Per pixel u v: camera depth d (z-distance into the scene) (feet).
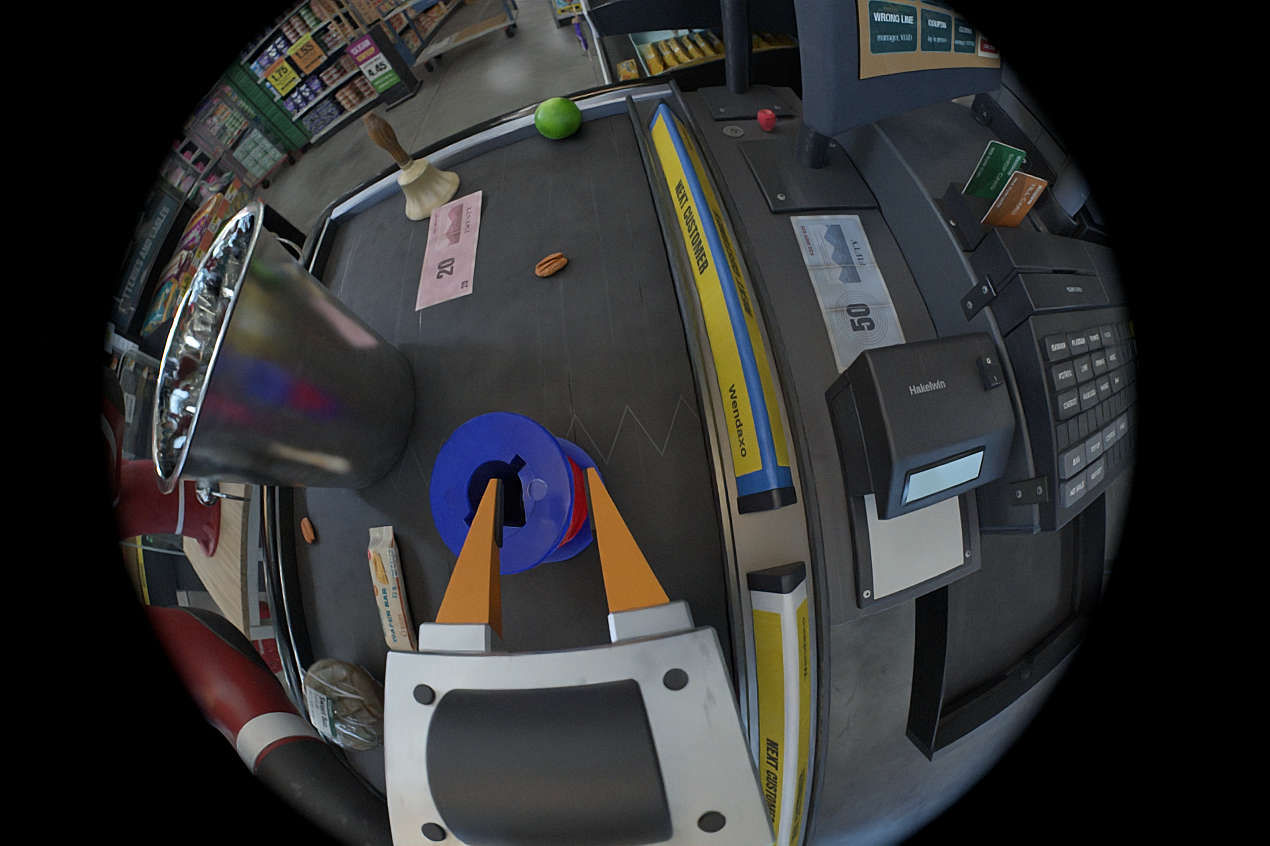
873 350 0.627
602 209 1.168
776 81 1.432
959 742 0.625
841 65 0.362
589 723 0.191
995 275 0.563
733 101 1.196
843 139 1.033
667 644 0.287
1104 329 0.379
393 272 1.302
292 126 7.320
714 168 1.055
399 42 6.253
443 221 1.300
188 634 0.368
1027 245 0.481
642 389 0.991
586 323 1.068
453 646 0.329
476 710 0.199
